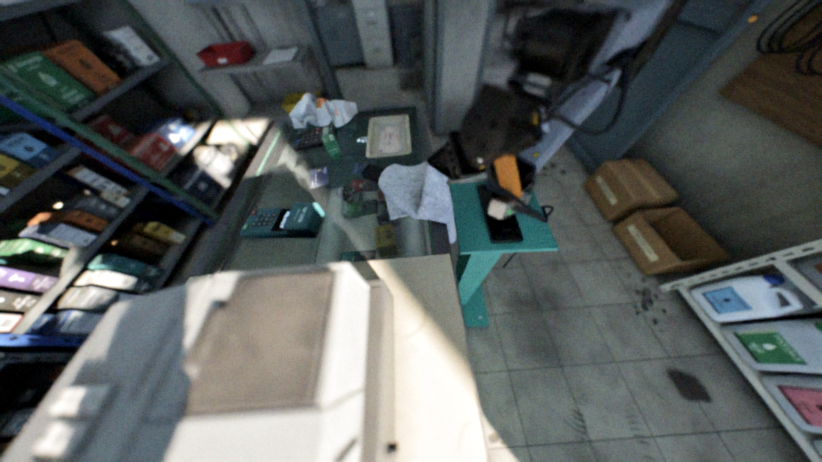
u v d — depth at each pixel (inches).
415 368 12.98
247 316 7.30
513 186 11.67
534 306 49.28
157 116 69.06
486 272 29.91
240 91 70.23
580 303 49.00
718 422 36.81
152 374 6.85
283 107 66.15
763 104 39.51
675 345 43.36
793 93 36.34
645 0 9.64
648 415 37.86
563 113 13.83
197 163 65.88
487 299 50.84
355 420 7.74
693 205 51.66
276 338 6.84
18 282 35.41
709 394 38.89
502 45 142.14
